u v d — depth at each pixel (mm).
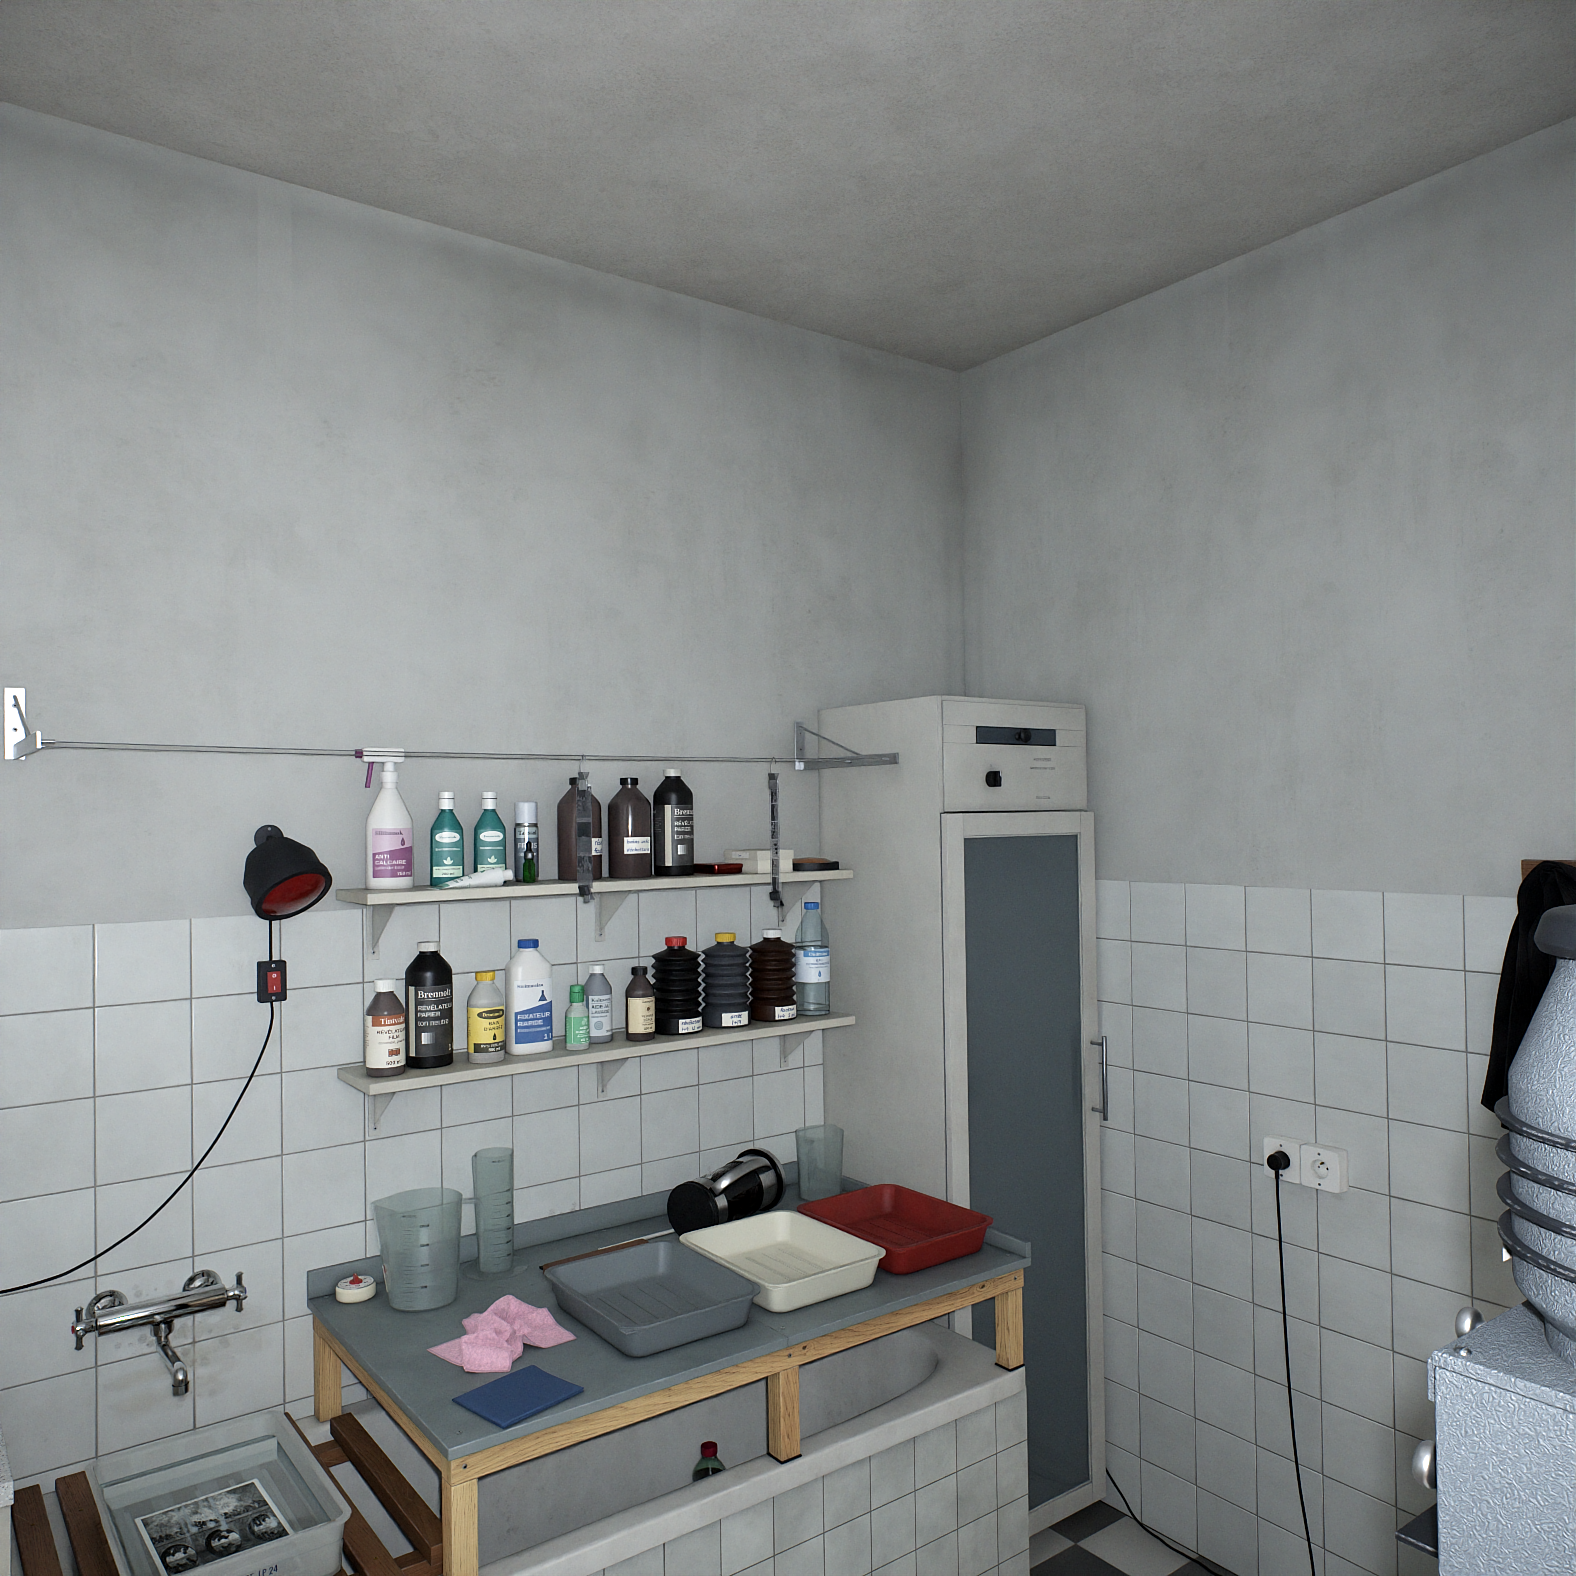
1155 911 2876
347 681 2374
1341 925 2513
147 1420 2143
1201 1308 2780
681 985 2646
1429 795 2370
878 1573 2226
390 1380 1955
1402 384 2410
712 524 2886
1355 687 2488
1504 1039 2215
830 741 2921
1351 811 2495
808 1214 2547
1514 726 2247
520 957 2460
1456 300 2327
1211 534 2753
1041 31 1909
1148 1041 2893
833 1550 2165
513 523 2586
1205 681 2767
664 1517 1952
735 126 2160
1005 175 2339
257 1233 2256
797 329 3049
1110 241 2617
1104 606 2992
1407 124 2184
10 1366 2024
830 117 2136
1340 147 2257
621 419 2746
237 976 2245
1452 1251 2338
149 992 2158
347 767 2370
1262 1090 2656
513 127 2153
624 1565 1919
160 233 2193
